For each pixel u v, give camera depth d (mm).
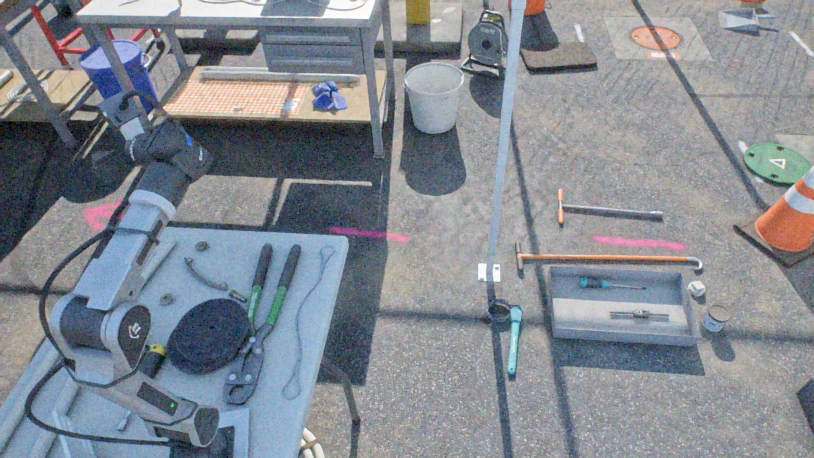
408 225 2441
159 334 1132
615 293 2143
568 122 2940
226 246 1299
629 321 2051
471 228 2416
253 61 3507
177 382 1054
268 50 2397
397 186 2625
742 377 1881
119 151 2888
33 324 2129
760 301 2097
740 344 1970
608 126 2904
